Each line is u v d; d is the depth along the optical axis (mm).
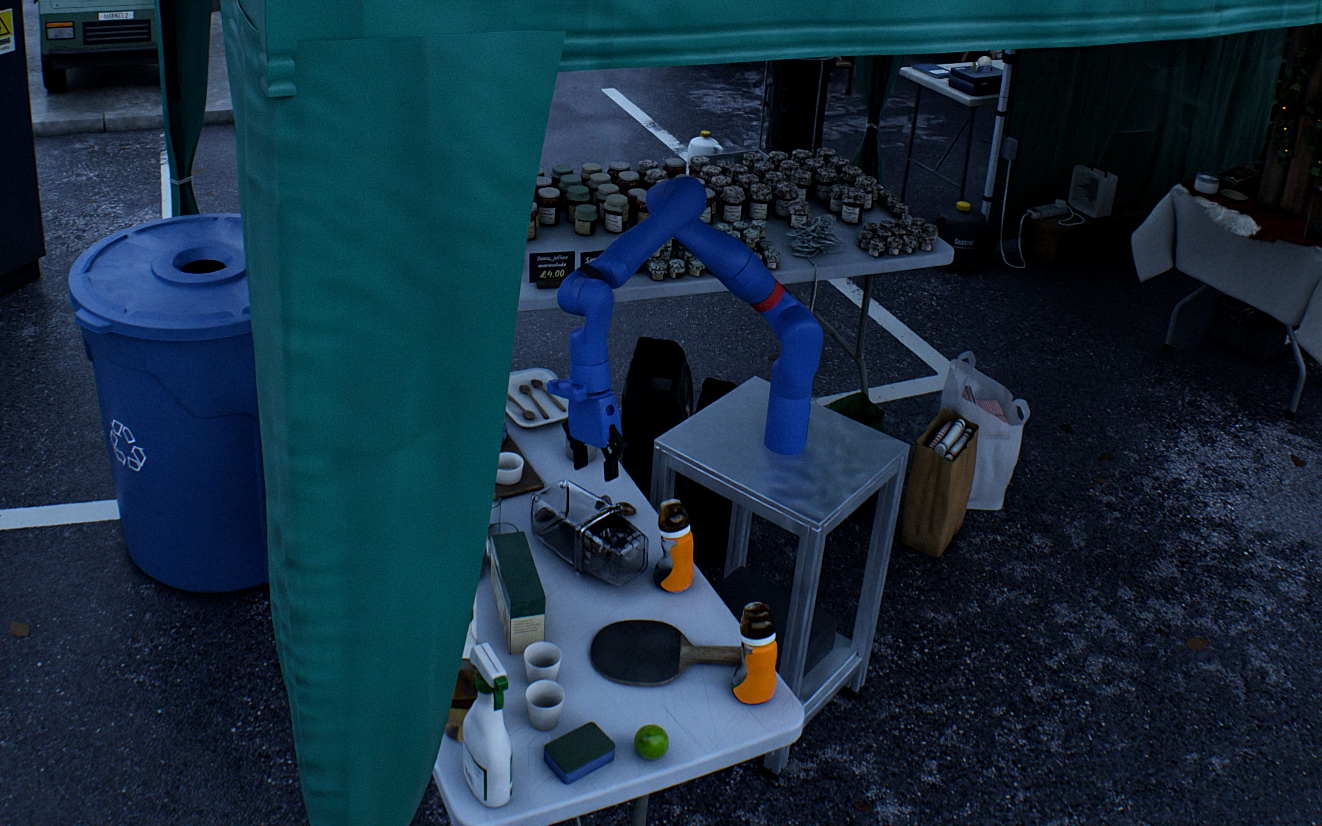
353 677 1180
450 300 1105
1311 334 3723
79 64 6610
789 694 1793
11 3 4153
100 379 2762
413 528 1160
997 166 5261
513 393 2649
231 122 6478
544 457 2417
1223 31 1515
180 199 3957
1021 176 5357
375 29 1010
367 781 1226
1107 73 5454
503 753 1512
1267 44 5980
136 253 2940
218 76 7313
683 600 2009
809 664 2561
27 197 4354
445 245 1085
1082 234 5445
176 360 2628
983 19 1305
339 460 1106
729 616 1973
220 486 2774
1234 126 6027
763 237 3512
